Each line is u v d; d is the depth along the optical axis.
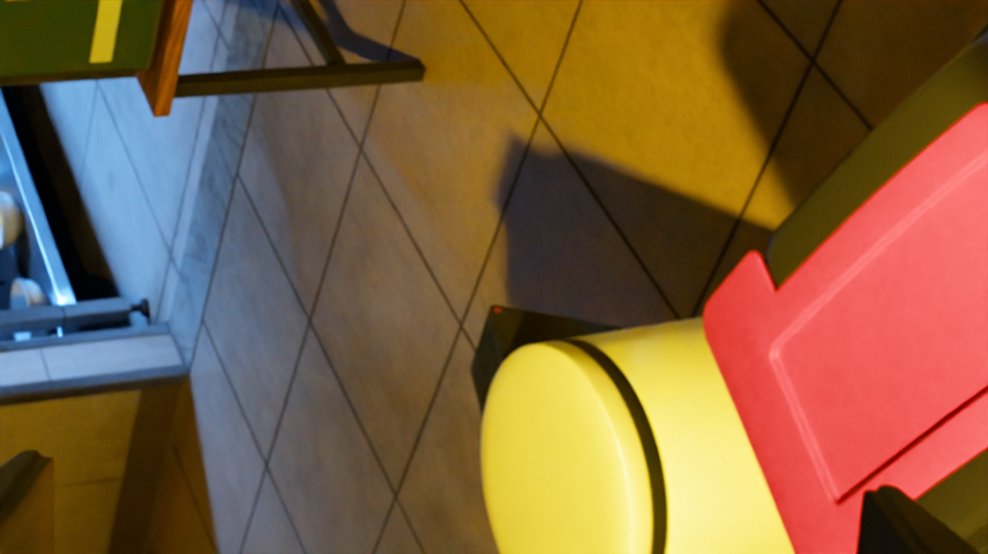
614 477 1.381
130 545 3.984
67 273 4.496
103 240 4.172
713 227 1.945
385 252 2.740
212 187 3.442
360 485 2.878
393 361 2.735
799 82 1.790
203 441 3.595
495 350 1.583
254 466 3.330
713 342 1.143
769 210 1.849
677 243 2.011
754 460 1.420
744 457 1.417
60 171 4.494
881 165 0.975
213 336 3.497
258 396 3.287
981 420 0.903
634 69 2.075
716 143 1.931
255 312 3.274
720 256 1.935
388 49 2.688
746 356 1.104
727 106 1.909
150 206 3.819
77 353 3.629
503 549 1.561
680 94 1.990
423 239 2.616
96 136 4.171
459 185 2.501
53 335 3.895
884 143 0.973
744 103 1.880
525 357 1.509
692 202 1.980
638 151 2.077
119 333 3.700
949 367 0.933
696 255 1.977
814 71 1.767
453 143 2.511
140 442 3.745
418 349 2.652
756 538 1.427
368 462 2.844
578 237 2.212
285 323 3.140
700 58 1.950
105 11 2.291
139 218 3.898
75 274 4.425
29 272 4.061
